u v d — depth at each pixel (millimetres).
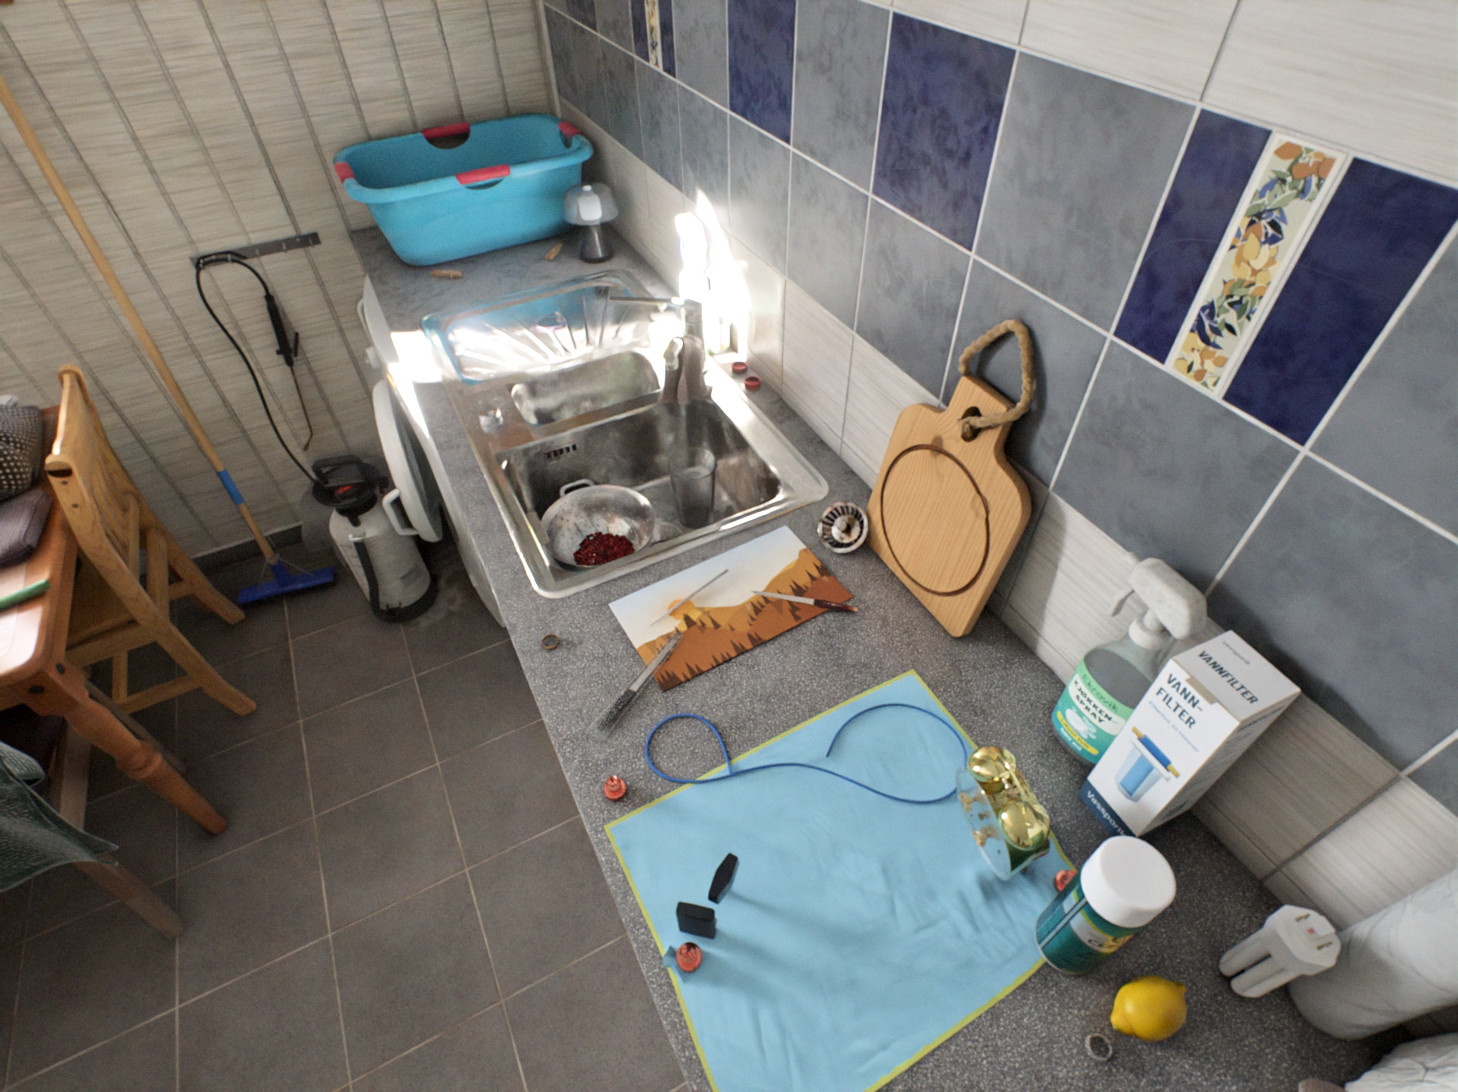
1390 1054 663
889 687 960
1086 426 786
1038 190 738
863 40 885
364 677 2101
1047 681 962
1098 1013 706
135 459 2080
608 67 1607
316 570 2337
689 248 1459
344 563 2204
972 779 768
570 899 1675
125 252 1776
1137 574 723
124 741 1503
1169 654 792
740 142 1220
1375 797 647
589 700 956
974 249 843
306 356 2116
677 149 1441
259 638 2204
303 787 1875
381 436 1834
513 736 1962
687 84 1314
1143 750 735
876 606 1053
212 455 2003
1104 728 822
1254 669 654
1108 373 739
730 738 915
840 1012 711
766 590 1075
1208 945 745
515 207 1793
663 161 1519
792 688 962
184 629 2233
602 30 1567
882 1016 708
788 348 1317
